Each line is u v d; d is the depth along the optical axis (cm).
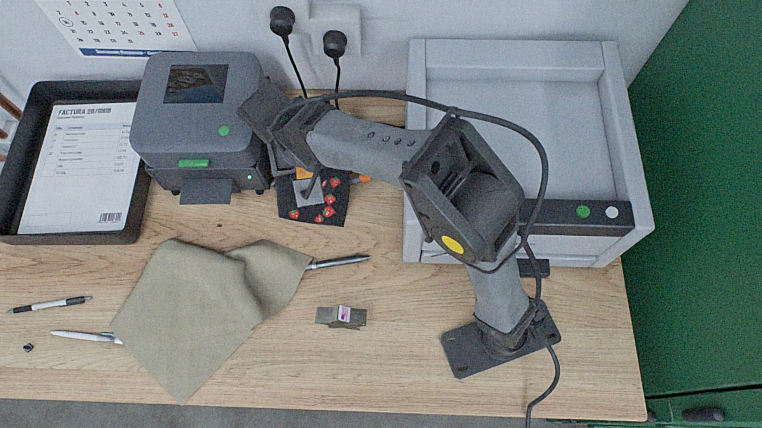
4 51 94.3
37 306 82.5
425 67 79.4
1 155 124.2
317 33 81.9
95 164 92.8
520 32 85.2
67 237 82.9
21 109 112.2
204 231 88.6
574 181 74.1
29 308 82.4
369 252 86.4
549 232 69.9
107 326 81.9
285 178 88.4
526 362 78.5
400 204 90.1
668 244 81.3
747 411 62.5
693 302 74.1
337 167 58.6
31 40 91.3
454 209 45.1
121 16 84.7
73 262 86.6
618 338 79.7
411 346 79.8
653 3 78.5
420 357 79.0
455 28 84.9
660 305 83.2
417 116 75.1
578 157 75.7
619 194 72.3
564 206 68.7
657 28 83.3
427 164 44.8
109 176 91.7
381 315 81.9
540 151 48.8
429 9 81.2
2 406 147.7
